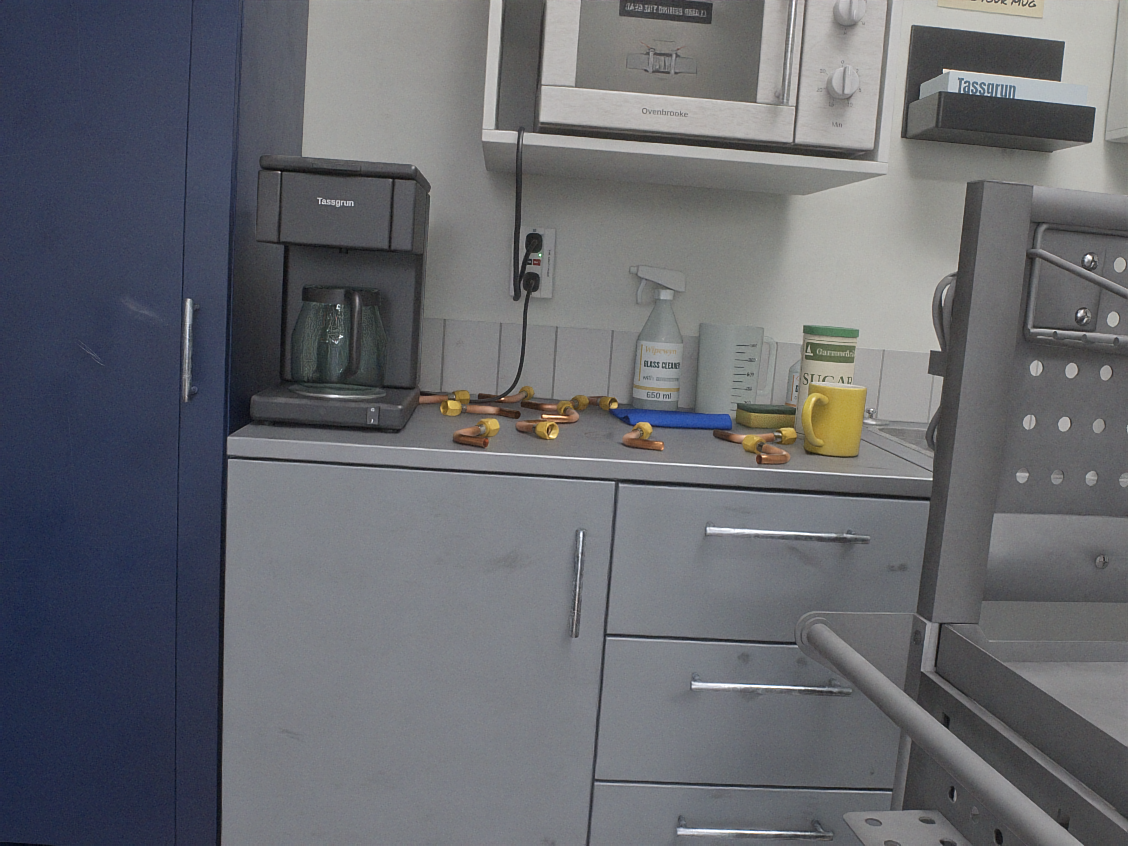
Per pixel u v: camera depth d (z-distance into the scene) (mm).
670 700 1332
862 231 1880
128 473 1403
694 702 1334
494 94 1388
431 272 1850
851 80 1377
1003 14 1838
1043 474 803
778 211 1867
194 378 1390
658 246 1864
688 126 1396
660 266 1870
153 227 1360
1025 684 684
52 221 1352
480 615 1301
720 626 1321
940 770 761
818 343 1549
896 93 1848
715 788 1353
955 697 747
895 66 1410
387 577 1288
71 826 1469
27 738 1447
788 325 1897
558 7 1366
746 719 1341
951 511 783
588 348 1875
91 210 1352
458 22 1792
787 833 1324
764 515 1304
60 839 1471
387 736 1317
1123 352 668
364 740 1316
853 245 1882
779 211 1867
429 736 1320
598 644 1314
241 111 1374
